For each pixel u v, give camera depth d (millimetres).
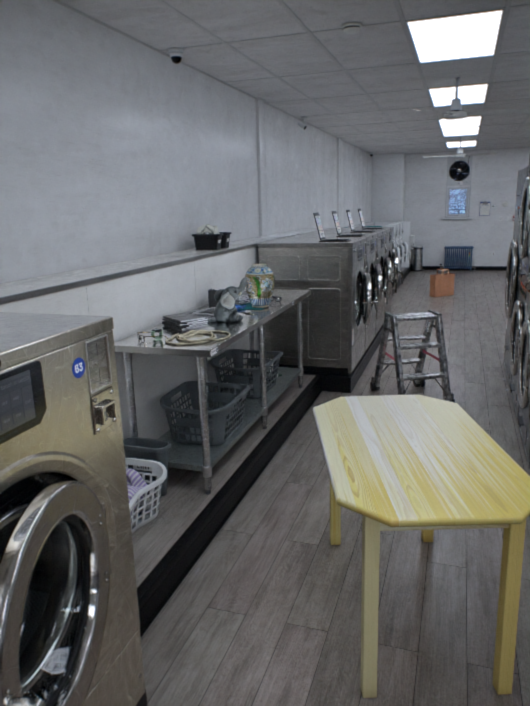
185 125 4663
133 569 1770
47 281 2898
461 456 2224
